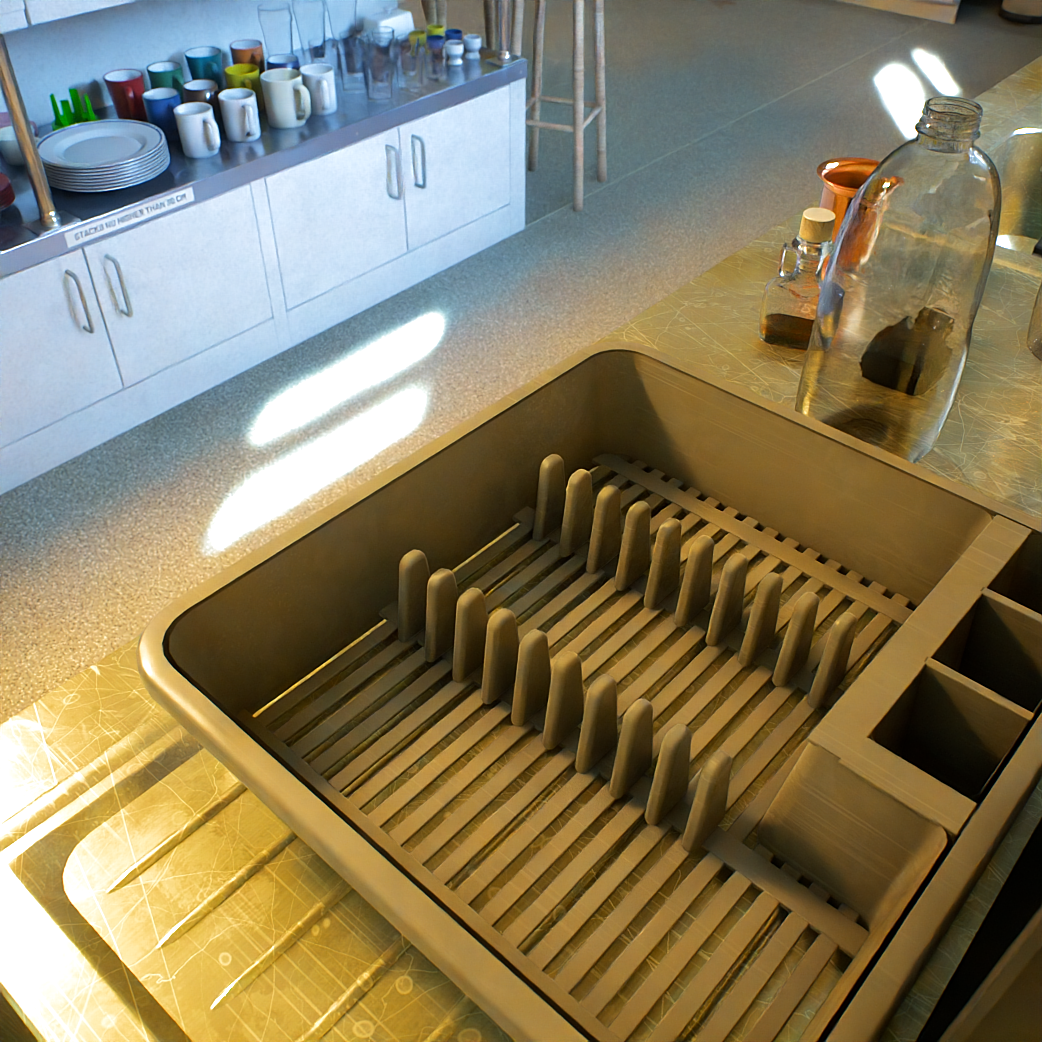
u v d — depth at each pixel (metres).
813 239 0.864
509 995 0.404
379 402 2.461
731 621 0.649
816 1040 0.391
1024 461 0.808
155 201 2.169
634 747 0.543
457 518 0.700
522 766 0.582
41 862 0.544
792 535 0.726
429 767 0.582
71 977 0.497
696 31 4.693
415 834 0.552
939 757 0.558
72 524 2.126
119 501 2.182
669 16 4.870
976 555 0.595
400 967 0.507
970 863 0.447
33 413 2.171
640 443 0.789
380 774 0.578
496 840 0.559
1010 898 0.516
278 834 0.563
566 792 0.569
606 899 0.522
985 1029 0.343
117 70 2.447
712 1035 0.472
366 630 0.672
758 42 4.572
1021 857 0.534
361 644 0.652
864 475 0.671
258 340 2.553
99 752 0.599
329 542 0.620
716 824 0.547
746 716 0.624
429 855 0.540
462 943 0.419
